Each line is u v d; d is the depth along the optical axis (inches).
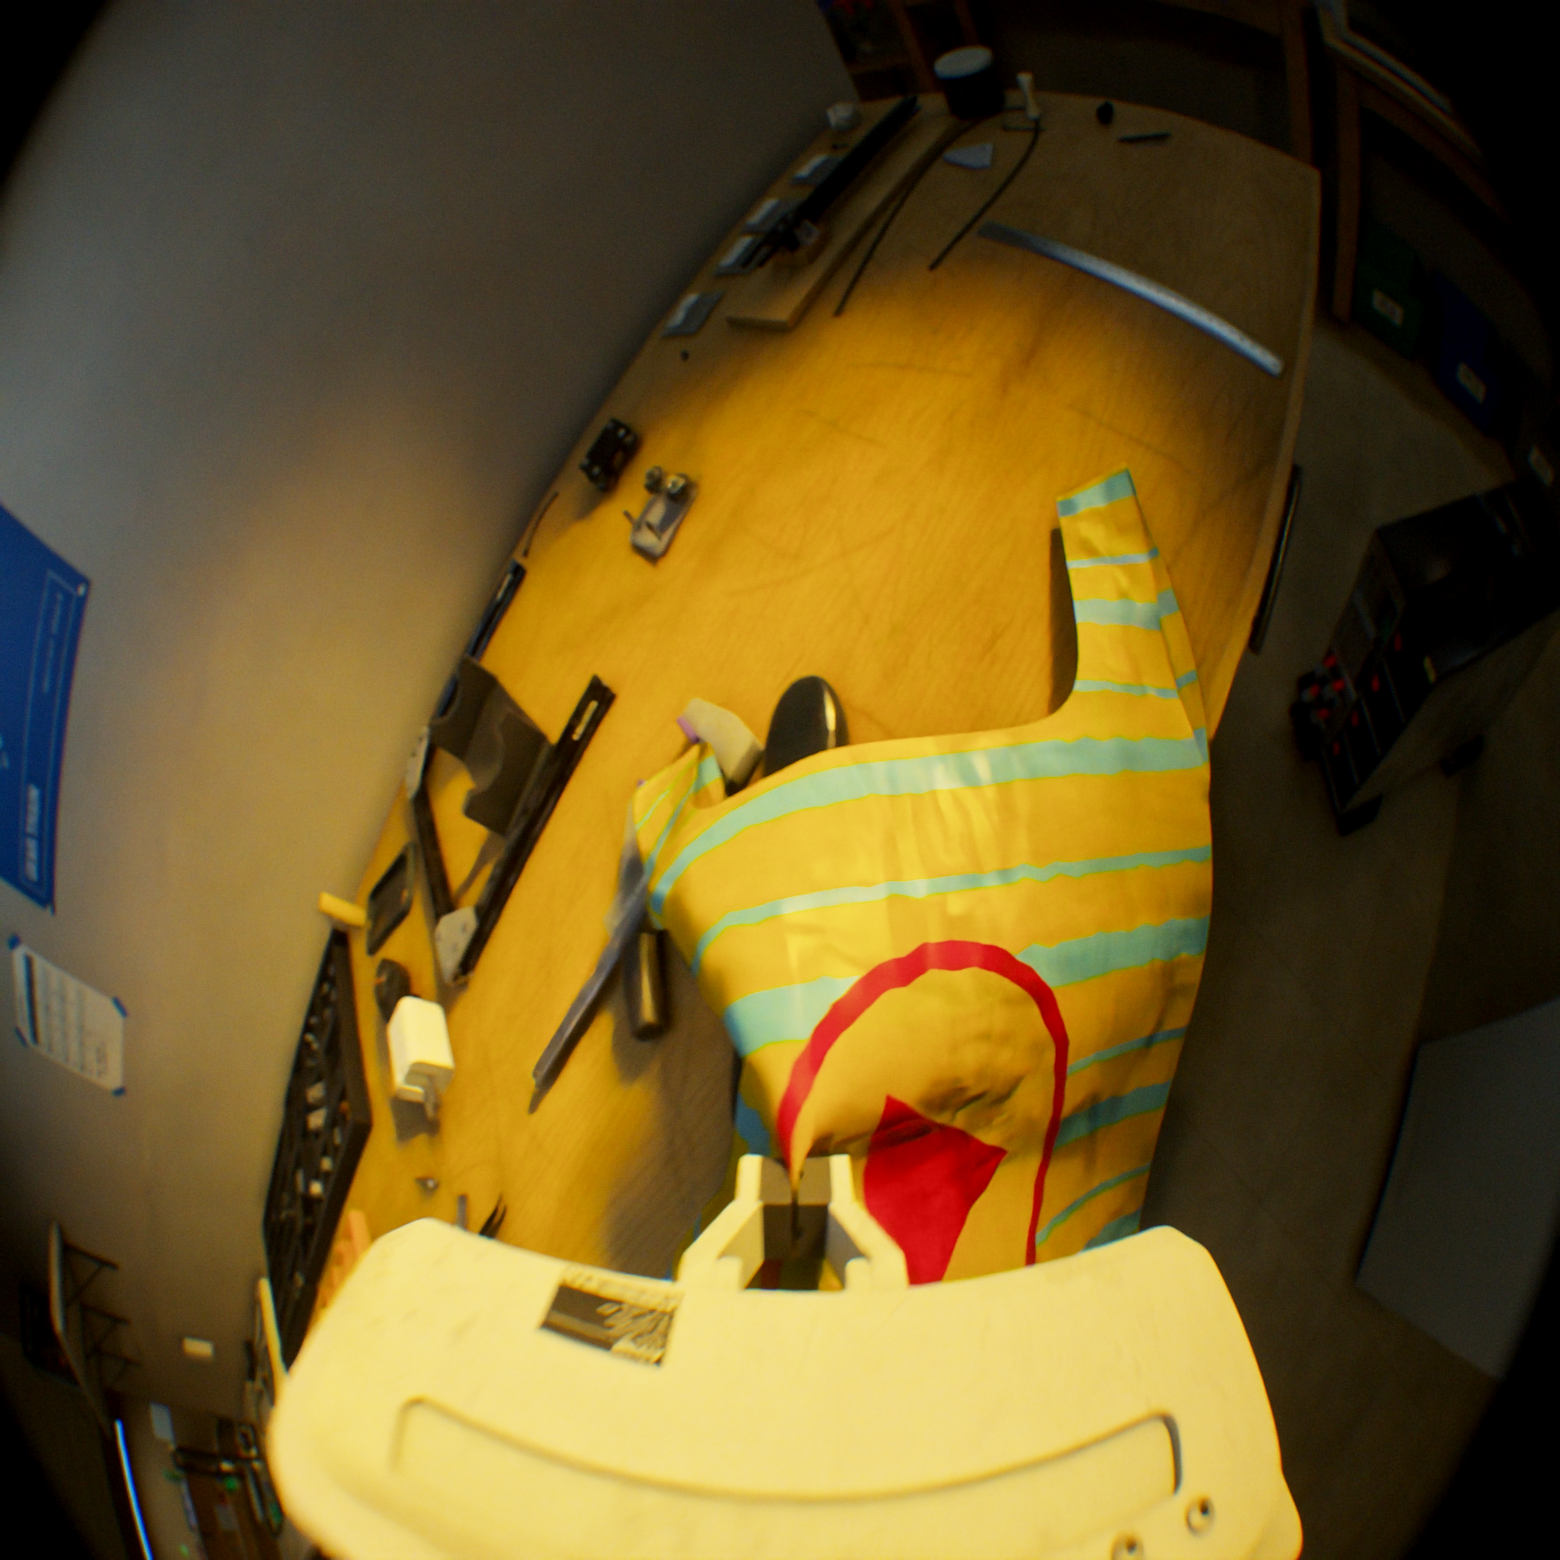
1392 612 14.99
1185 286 10.74
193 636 17.73
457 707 23.27
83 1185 15.30
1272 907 28.62
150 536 14.14
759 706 15.25
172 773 18.74
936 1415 2.66
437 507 24.95
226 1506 47.91
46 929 12.54
